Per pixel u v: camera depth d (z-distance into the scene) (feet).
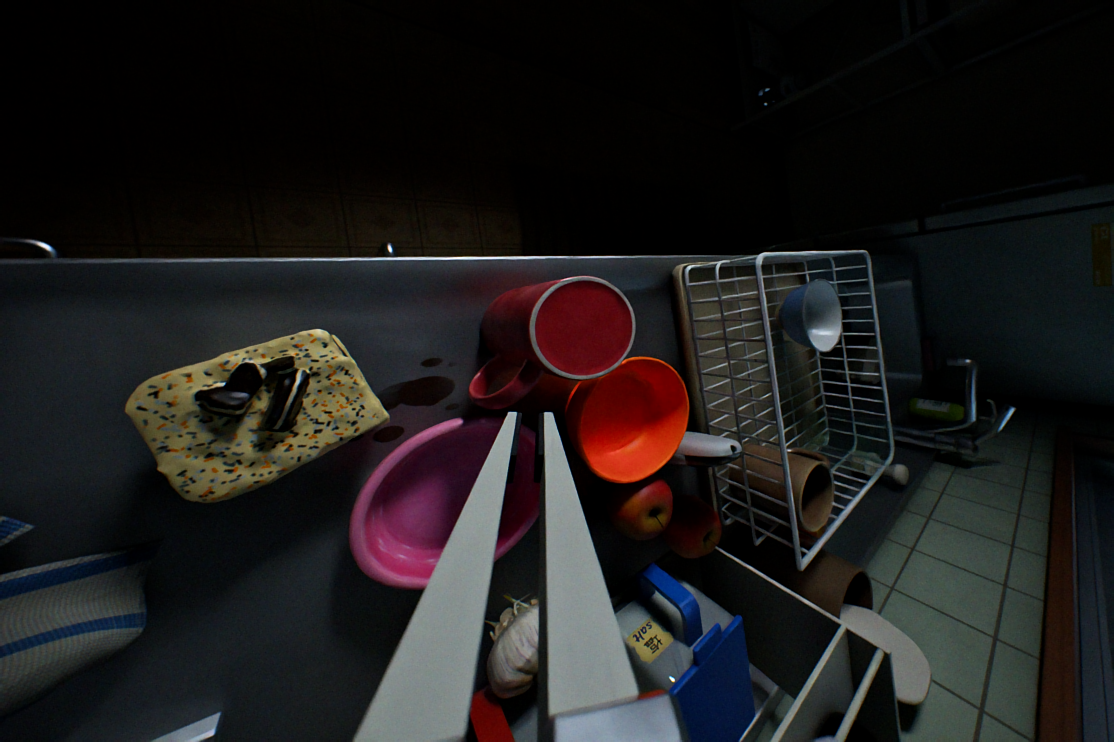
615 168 4.558
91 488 0.554
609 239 4.395
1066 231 3.029
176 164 2.292
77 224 2.048
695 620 0.970
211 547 0.625
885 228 4.016
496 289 0.964
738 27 5.790
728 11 6.434
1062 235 3.048
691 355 1.347
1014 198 4.698
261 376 0.573
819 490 1.348
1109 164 4.099
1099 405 3.009
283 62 2.645
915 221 3.808
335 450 0.736
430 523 0.808
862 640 0.914
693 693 0.880
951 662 1.267
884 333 3.704
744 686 1.003
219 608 0.626
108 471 0.564
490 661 0.785
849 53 5.923
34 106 1.986
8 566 0.507
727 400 1.537
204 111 2.383
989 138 4.806
